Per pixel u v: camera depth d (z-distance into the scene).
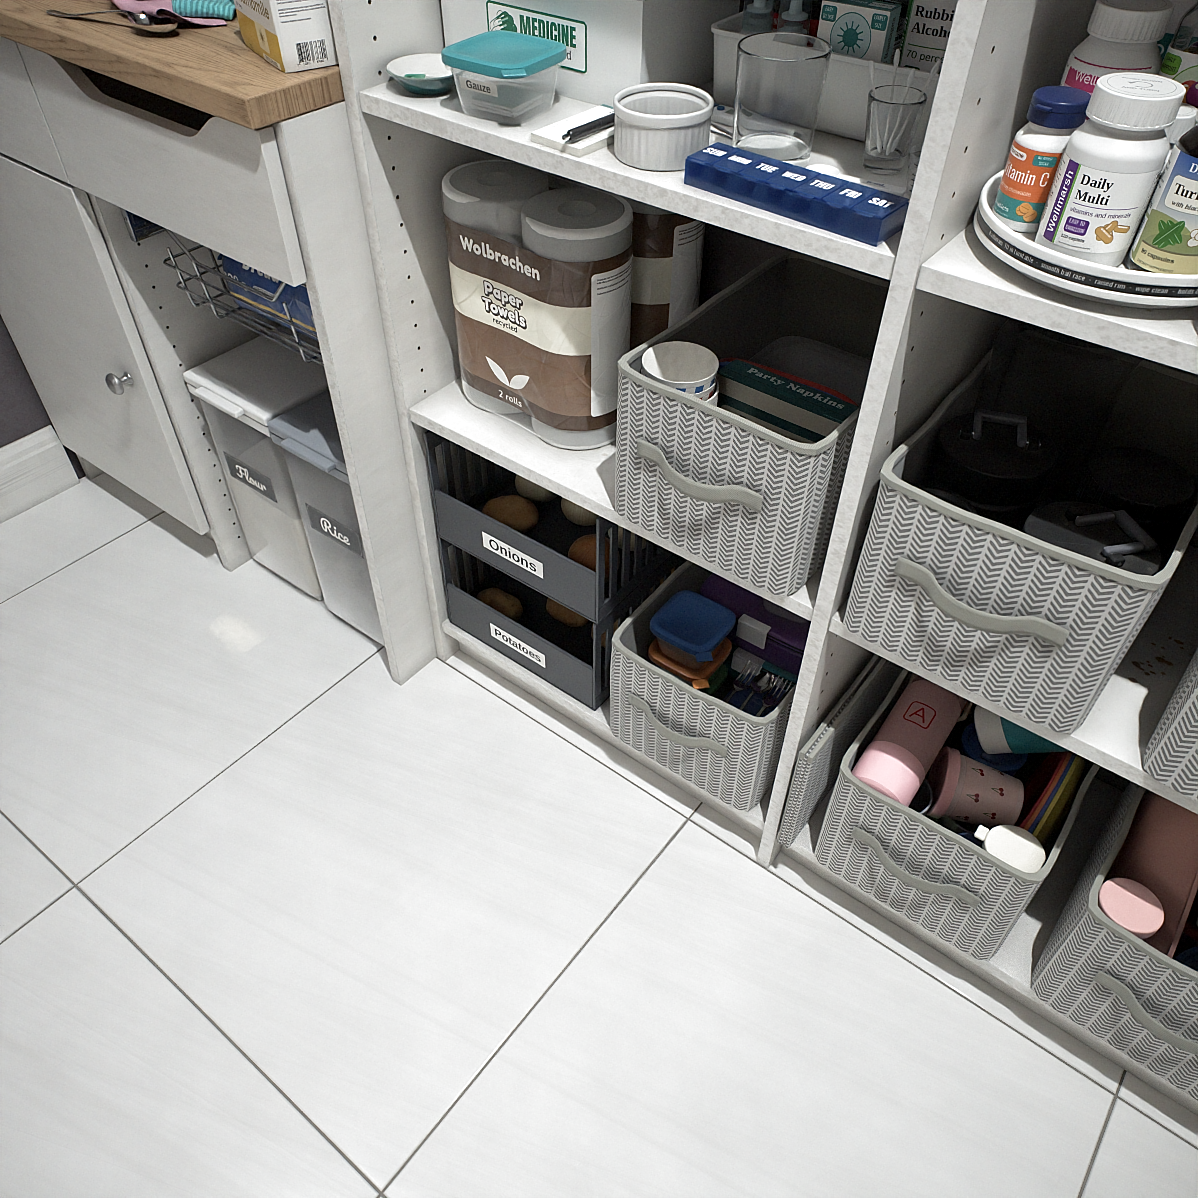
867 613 0.963
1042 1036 1.202
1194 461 1.029
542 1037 1.194
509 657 1.513
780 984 1.244
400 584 1.472
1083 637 0.826
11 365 1.779
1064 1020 1.194
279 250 1.073
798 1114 1.135
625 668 1.282
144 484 1.746
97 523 1.881
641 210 1.134
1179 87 0.635
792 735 1.157
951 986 1.245
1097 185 0.658
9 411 1.812
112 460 1.778
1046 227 0.700
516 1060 1.175
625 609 1.367
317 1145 1.109
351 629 1.686
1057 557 0.797
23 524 1.877
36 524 1.878
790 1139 1.117
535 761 1.488
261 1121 1.127
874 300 1.154
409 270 1.181
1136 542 0.826
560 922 1.301
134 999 1.226
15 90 1.237
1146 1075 1.157
